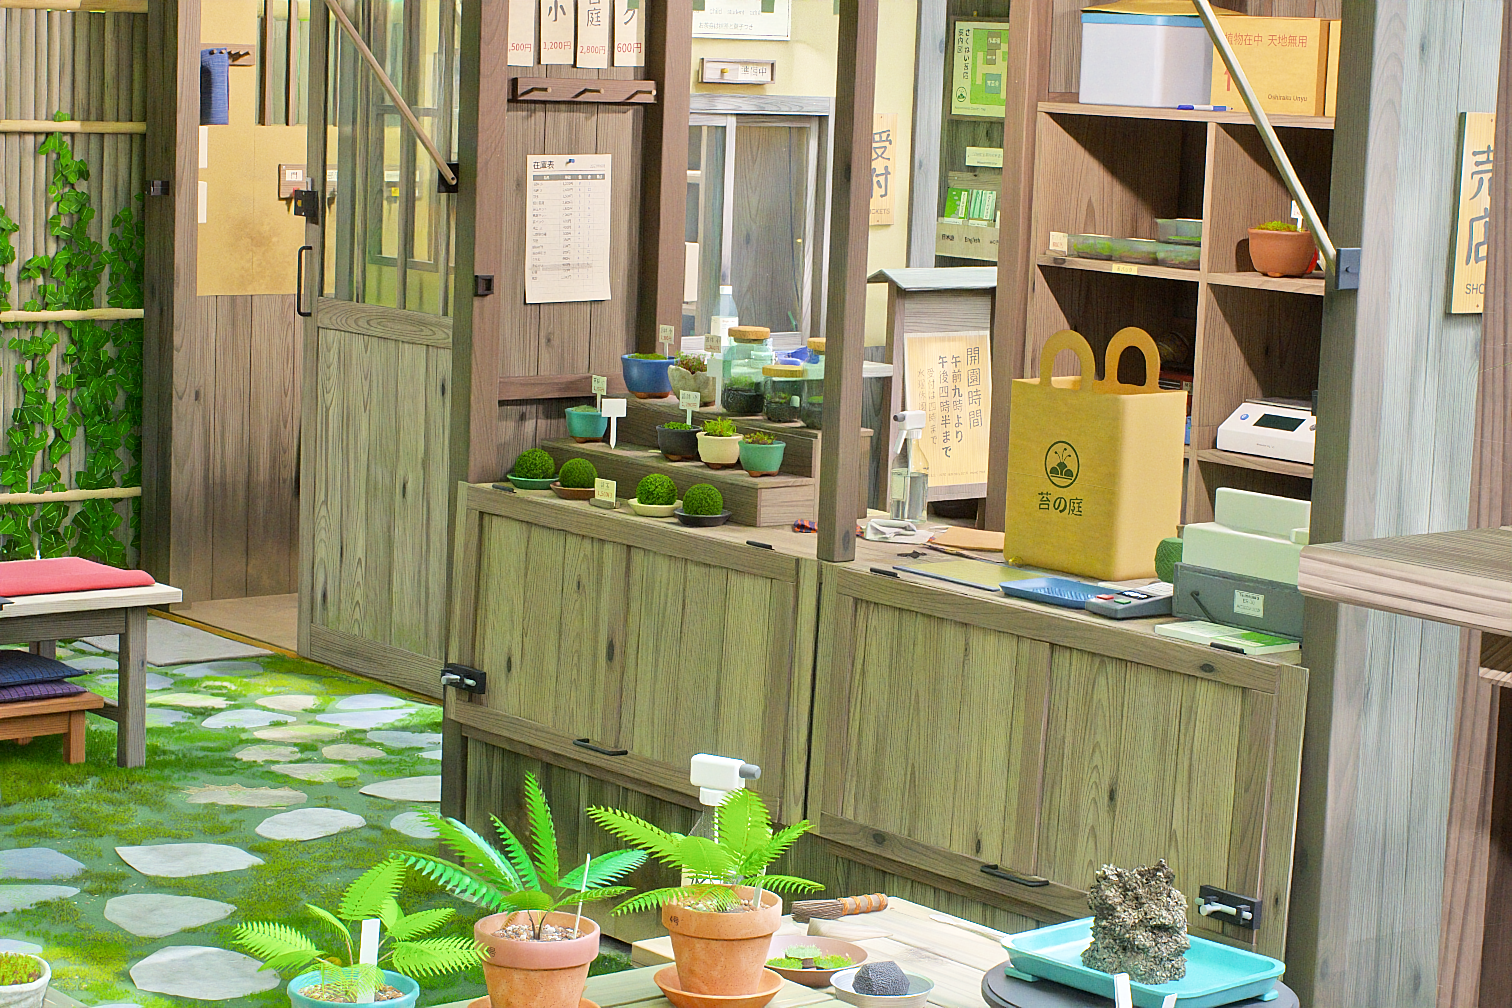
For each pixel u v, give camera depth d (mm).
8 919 6498
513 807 6658
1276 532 5330
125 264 9914
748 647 6032
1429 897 5212
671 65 6899
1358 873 5094
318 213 9057
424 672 8791
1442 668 5159
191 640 9436
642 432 6715
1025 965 3402
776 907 3346
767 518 6267
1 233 9645
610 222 6916
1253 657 5103
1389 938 5162
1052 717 5440
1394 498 5033
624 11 6864
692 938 3328
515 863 6664
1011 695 5512
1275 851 5078
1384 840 5123
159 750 8012
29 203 9709
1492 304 1592
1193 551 5382
